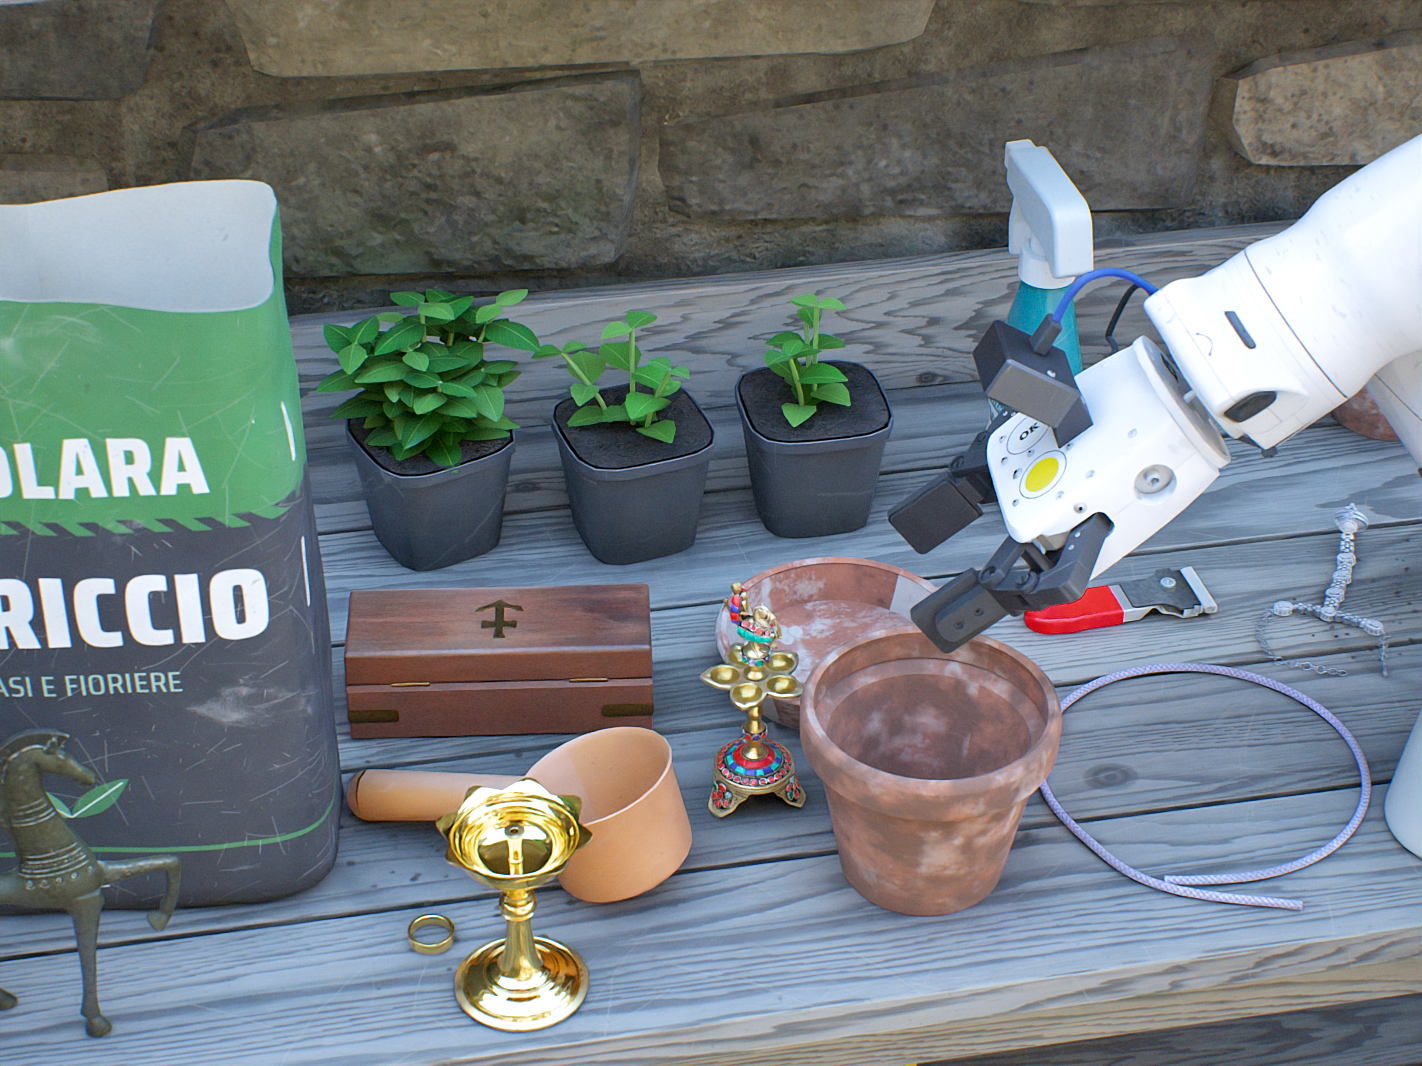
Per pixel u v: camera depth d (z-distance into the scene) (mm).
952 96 1747
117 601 1297
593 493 1623
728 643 1551
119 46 1624
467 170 1708
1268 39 1775
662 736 1419
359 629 1510
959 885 1397
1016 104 1758
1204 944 1396
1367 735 1530
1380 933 1405
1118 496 1338
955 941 1398
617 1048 1350
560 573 1652
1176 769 1506
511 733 1528
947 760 1457
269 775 1368
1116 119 1776
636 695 1515
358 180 1698
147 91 1653
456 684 1509
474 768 1508
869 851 1390
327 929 1406
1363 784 1490
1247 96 1782
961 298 1785
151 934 1404
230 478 1267
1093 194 1806
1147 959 1388
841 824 1397
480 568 1657
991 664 1431
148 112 1661
